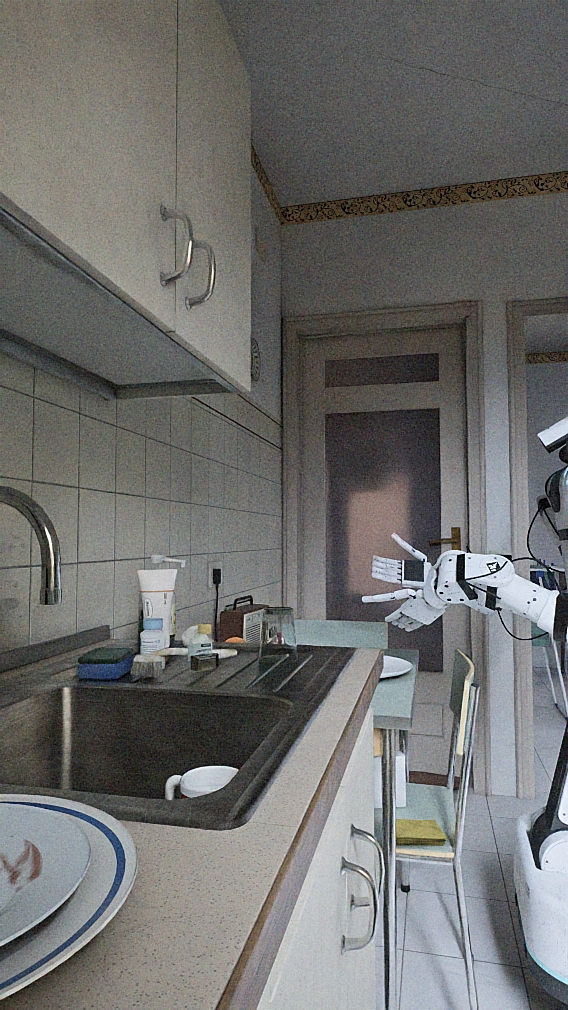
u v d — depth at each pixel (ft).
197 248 3.349
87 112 2.280
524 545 9.002
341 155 8.800
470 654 9.313
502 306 9.278
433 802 5.197
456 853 4.363
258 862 1.382
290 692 2.872
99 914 1.084
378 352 9.911
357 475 9.948
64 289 2.729
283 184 9.520
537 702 13.965
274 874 1.333
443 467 9.590
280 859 1.395
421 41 6.780
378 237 9.761
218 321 3.667
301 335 10.167
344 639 7.522
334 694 2.864
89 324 3.176
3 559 3.439
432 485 9.672
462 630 9.406
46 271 2.545
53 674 3.281
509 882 6.680
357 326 9.738
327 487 10.050
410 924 5.956
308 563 9.999
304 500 10.066
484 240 9.386
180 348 3.287
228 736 2.834
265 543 8.851
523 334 9.152
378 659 3.690
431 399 9.684
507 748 8.955
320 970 2.087
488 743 8.948
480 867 6.984
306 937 1.872
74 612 4.113
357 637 7.467
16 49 1.889
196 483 6.281
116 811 1.612
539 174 9.249
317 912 2.049
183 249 3.157
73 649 4.003
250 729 2.814
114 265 2.461
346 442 10.016
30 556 3.676
